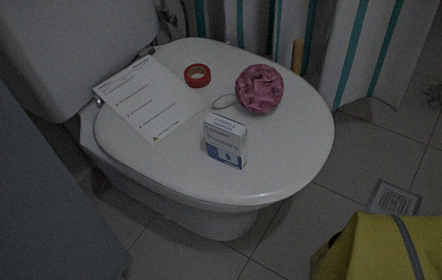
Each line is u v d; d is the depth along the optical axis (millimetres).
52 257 659
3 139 478
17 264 591
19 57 670
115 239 819
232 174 694
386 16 891
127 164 730
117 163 779
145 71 851
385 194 1145
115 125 774
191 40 912
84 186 1223
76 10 723
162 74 843
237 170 698
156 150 733
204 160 713
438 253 735
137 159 726
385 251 723
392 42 946
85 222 700
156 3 1198
